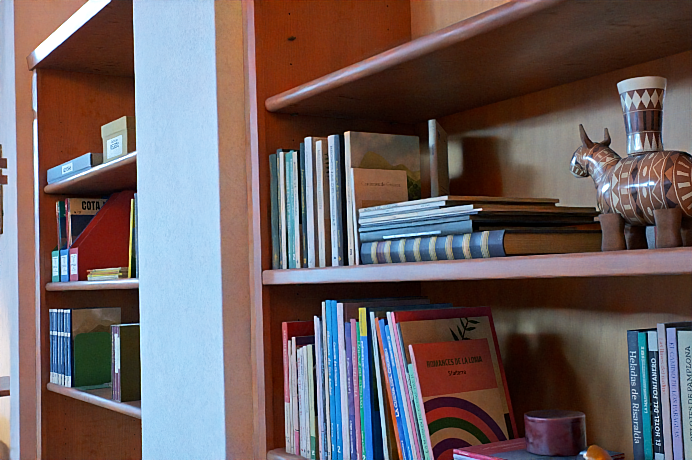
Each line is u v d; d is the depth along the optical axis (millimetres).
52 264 3005
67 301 3045
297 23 1747
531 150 1604
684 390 1049
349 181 1453
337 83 1485
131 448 3135
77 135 3100
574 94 1520
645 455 1093
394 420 1346
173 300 1860
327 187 1528
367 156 1471
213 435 1692
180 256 1830
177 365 1841
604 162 1069
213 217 1696
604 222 1045
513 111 1643
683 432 1054
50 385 2952
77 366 2801
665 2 1088
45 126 3042
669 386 1070
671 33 1232
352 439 1444
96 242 2798
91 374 2823
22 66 3054
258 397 1652
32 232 3036
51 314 2989
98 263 2797
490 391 1361
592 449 1060
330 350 1503
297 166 1595
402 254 1330
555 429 1160
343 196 1480
